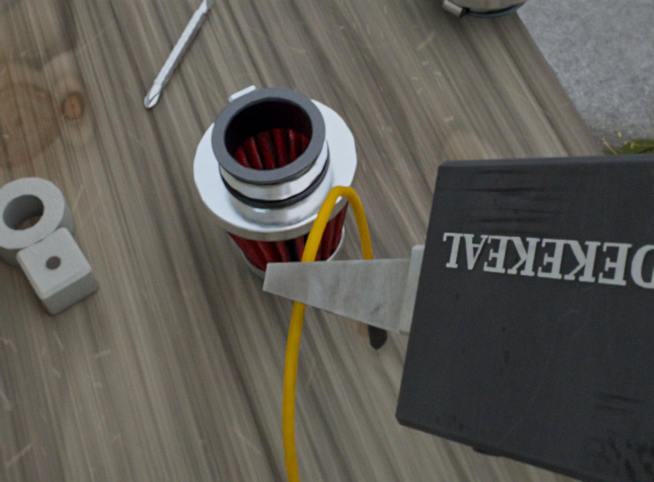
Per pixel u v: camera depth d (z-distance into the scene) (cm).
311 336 52.8
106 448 50.8
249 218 48.6
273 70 61.8
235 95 50.6
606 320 17.8
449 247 21.6
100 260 56.3
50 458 50.8
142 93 61.8
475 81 59.9
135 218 57.4
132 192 58.3
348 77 60.9
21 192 56.5
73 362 53.3
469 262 20.9
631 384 17.1
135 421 51.4
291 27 63.3
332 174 49.4
